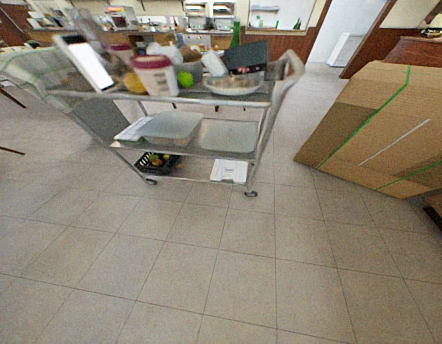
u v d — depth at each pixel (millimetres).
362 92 769
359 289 735
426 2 2445
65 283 743
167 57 410
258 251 854
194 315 665
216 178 952
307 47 3154
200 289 730
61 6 3131
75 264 801
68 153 1471
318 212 1034
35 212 1016
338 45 4260
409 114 736
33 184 1189
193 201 1089
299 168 1346
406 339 620
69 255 831
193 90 515
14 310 672
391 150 905
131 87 469
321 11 2689
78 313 667
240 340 614
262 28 2961
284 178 1258
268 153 1497
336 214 1024
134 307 682
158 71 394
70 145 1566
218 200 1097
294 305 692
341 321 656
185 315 665
